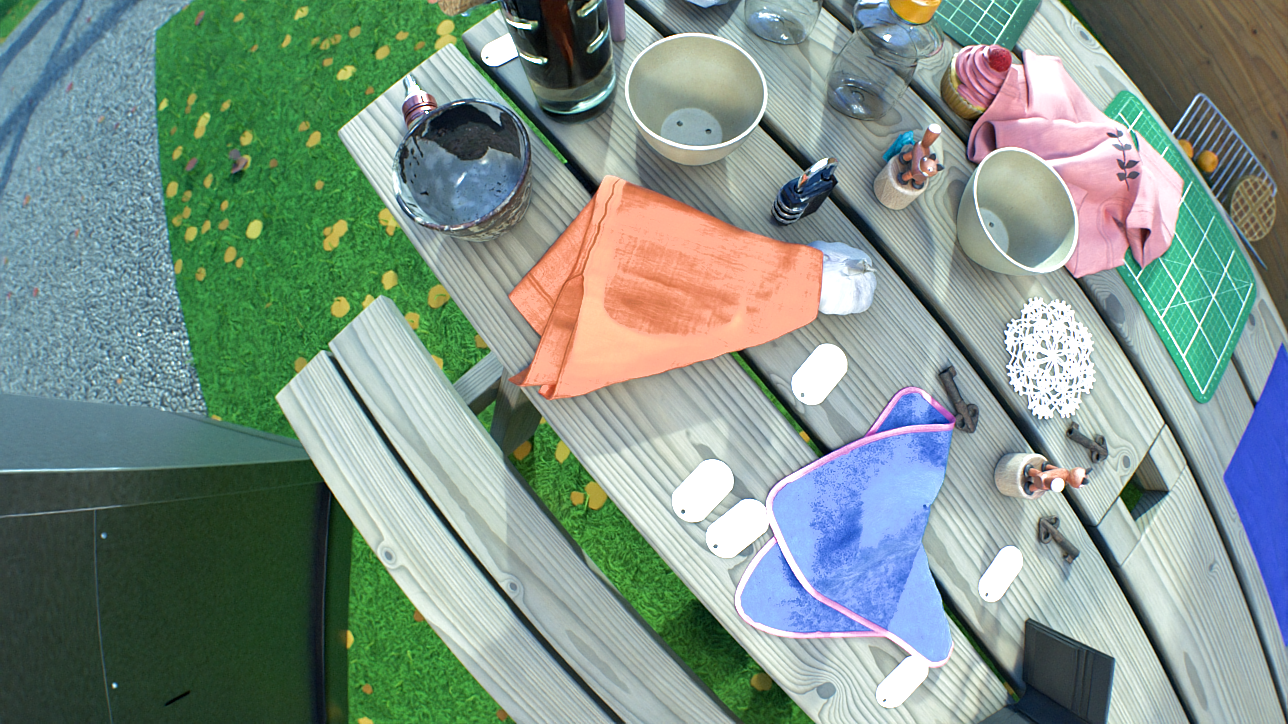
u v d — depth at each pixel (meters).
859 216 0.419
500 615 0.654
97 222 1.221
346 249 1.188
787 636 0.367
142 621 0.499
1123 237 0.407
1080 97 0.425
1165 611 0.359
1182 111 1.119
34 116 1.315
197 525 0.638
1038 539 0.376
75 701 0.351
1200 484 0.383
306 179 1.218
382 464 0.683
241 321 1.166
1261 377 0.390
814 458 0.388
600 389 0.397
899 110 0.430
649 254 0.397
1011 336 0.399
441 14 1.285
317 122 1.242
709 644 1.057
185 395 1.138
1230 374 0.392
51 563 0.363
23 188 1.261
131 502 0.489
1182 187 0.419
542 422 1.128
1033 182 0.369
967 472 0.385
